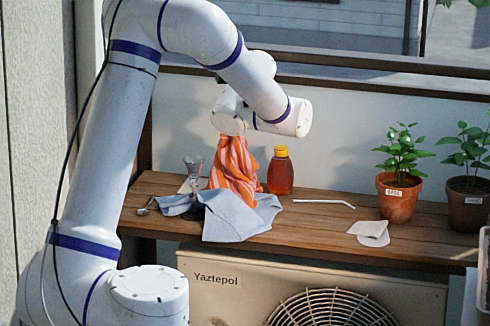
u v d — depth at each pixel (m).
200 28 2.340
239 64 2.513
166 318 2.215
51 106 2.772
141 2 2.392
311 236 3.080
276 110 2.777
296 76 3.300
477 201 3.043
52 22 2.721
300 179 3.424
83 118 2.943
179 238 3.141
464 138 3.259
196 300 3.261
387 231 3.111
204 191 3.216
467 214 3.076
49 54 2.724
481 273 2.525
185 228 3.117
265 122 2.864
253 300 3.218
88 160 2.353
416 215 3.216
